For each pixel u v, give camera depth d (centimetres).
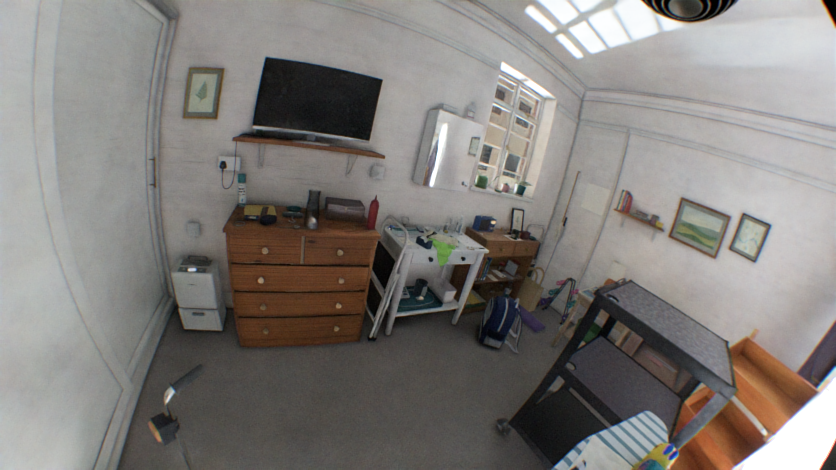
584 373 89.3
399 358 169.0
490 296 251.7
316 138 152.9
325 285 146.7
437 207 213.8
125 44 52.4
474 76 179.5
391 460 95.8
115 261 74.8
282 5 106.5
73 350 38.2
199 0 81.5
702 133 125.5
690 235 142.6
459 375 162.6
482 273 228.9
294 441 92.4
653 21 79.3
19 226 21.8
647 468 24.0
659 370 118.3
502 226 257.9
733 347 64.2
